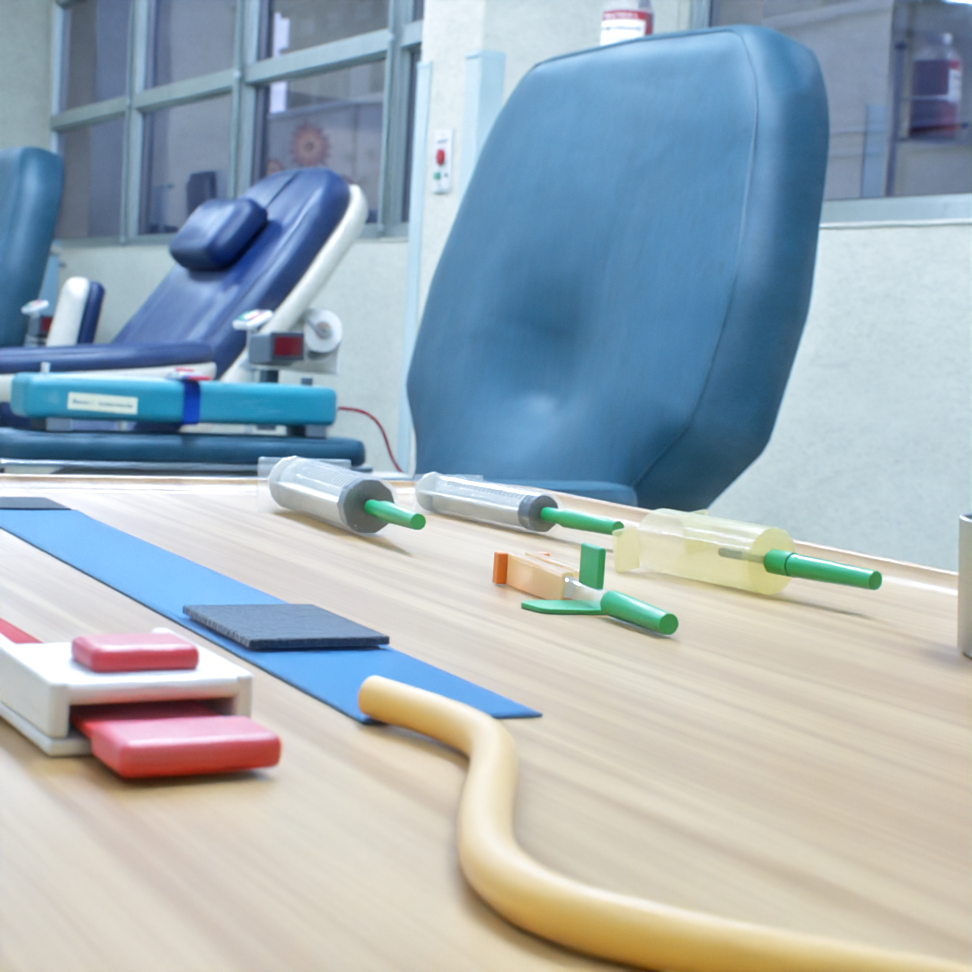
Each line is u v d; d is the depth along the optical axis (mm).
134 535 642
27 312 4817
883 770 347
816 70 2477
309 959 225
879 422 3251
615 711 387
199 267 4259
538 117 2817
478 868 249
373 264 5031
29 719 327
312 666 412
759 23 3891
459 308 2862
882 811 316
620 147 2599
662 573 624
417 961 227
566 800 310
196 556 596
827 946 218
